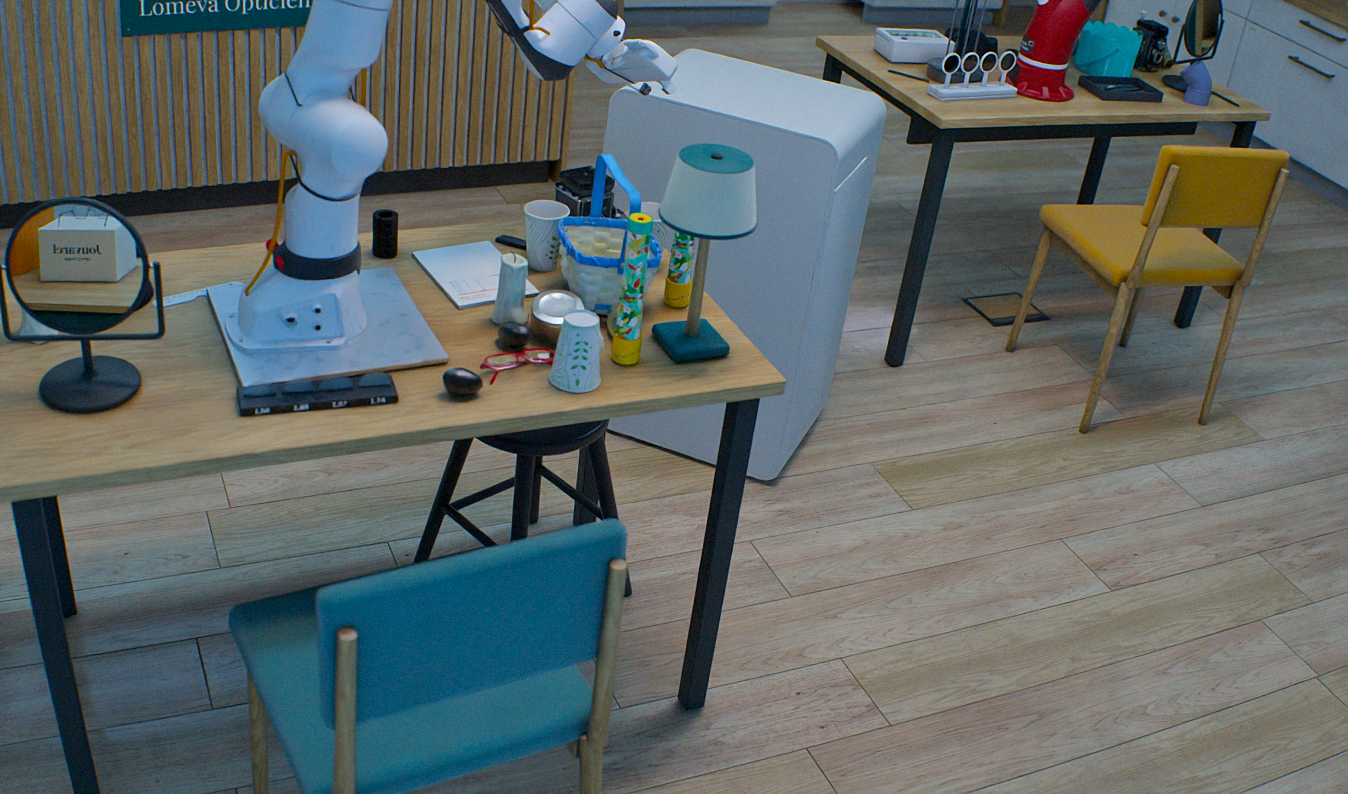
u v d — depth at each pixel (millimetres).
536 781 2395
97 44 3693
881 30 3752
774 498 3212
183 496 2954
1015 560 3110
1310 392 3986
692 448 3282
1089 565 3123
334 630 1546
